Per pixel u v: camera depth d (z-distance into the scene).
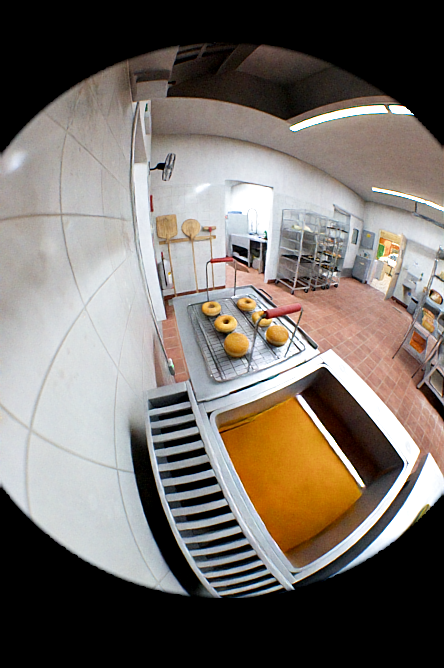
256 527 0.112
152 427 0.180
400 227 2.191
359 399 0.329
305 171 2.145
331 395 0.432
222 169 1.837
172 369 1.152
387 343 1.681
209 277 2.880
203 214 2.212
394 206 2.035
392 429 0.207
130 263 0.537
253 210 4.429
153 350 0.729
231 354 0.478
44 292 0.094
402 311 2.575
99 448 0.113
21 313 0.058
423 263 1.830
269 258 3.110
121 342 0.331
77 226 0.153
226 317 0.611
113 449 0.140
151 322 0.858
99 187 0.200
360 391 0.350
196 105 0.610
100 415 0.152
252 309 0.687
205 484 0.149
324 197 2.623
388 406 0.904
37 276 0.080
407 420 0.663
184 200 1.979
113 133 0.151
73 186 0.108
